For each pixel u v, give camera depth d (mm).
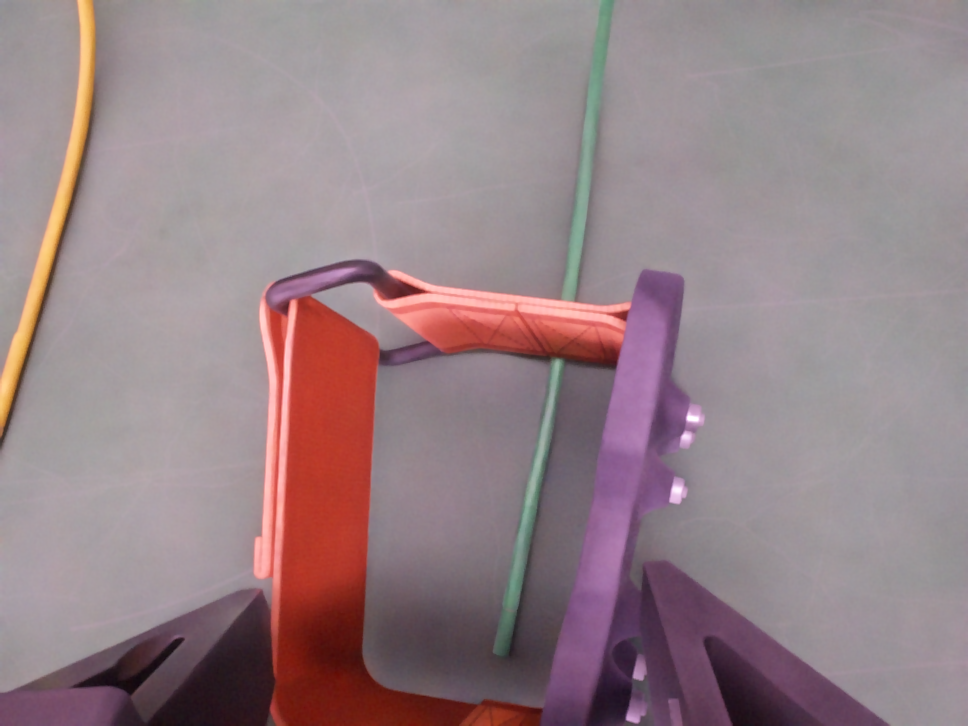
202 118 190
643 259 179
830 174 180
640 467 110
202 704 94
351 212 184
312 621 137
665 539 168
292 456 127
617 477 112
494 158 185
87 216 187
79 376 180
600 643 105
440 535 170
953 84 183
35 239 186
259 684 116
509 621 163
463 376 176
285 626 127
